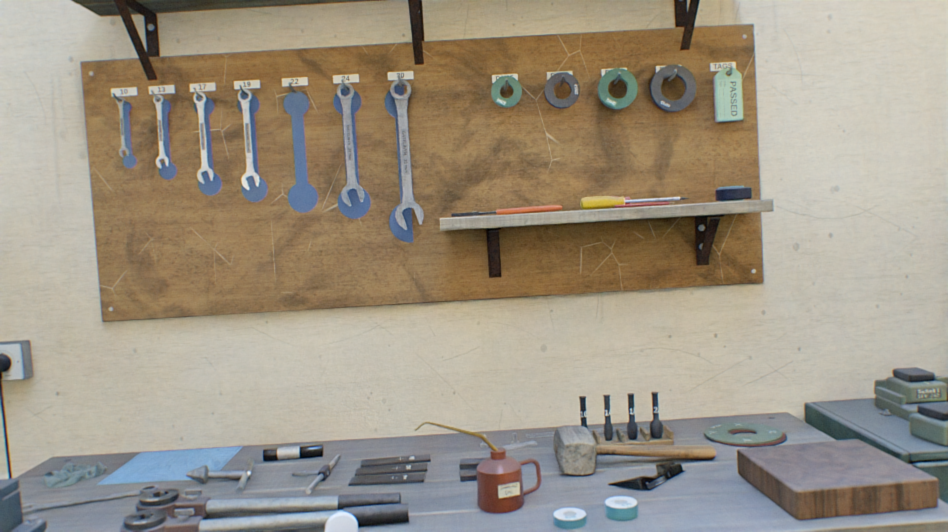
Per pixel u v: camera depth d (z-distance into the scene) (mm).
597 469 1553
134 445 1896
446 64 1834
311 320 1884
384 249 1857
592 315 1893
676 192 1859
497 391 1900
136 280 1853
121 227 1846
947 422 1502
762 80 1865
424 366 1894
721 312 1897
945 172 1884
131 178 1839
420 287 1864
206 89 1829
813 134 1874
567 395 1903
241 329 1883
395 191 1850
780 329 1901
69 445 1894
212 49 1843
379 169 1846
